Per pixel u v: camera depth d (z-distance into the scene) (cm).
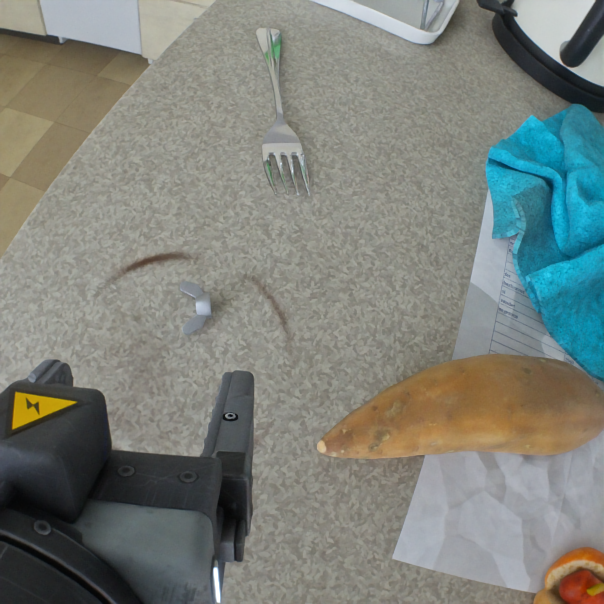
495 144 37.8
